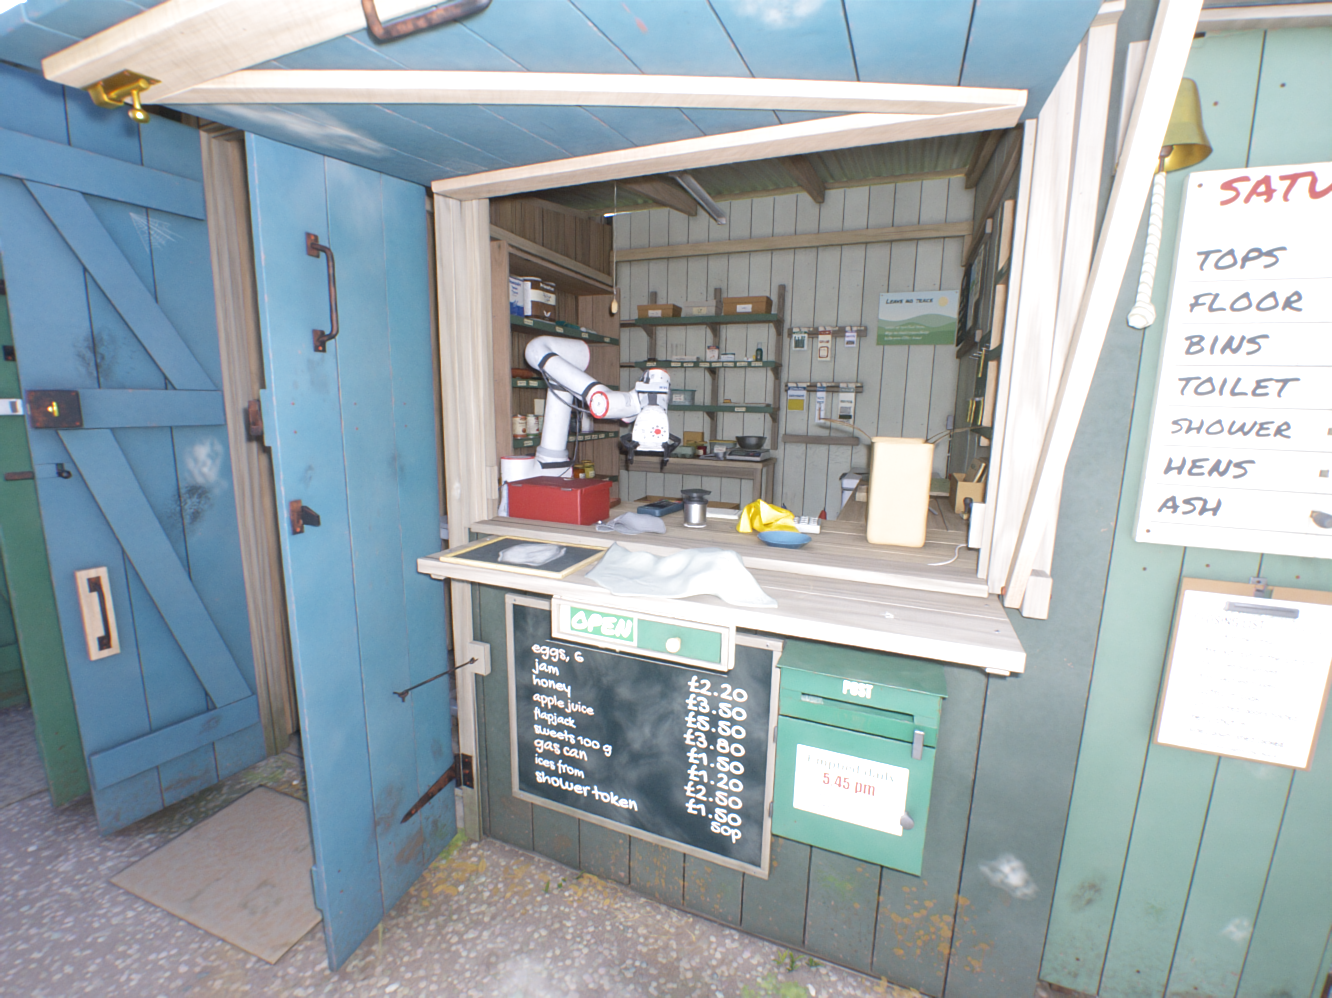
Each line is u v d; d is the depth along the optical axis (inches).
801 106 29.63
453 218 50.51
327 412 42.10
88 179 52.62
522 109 31.11
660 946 49.90
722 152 36.64
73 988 44.07
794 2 21.59
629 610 37.95
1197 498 36.59
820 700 45.00
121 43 21.49
